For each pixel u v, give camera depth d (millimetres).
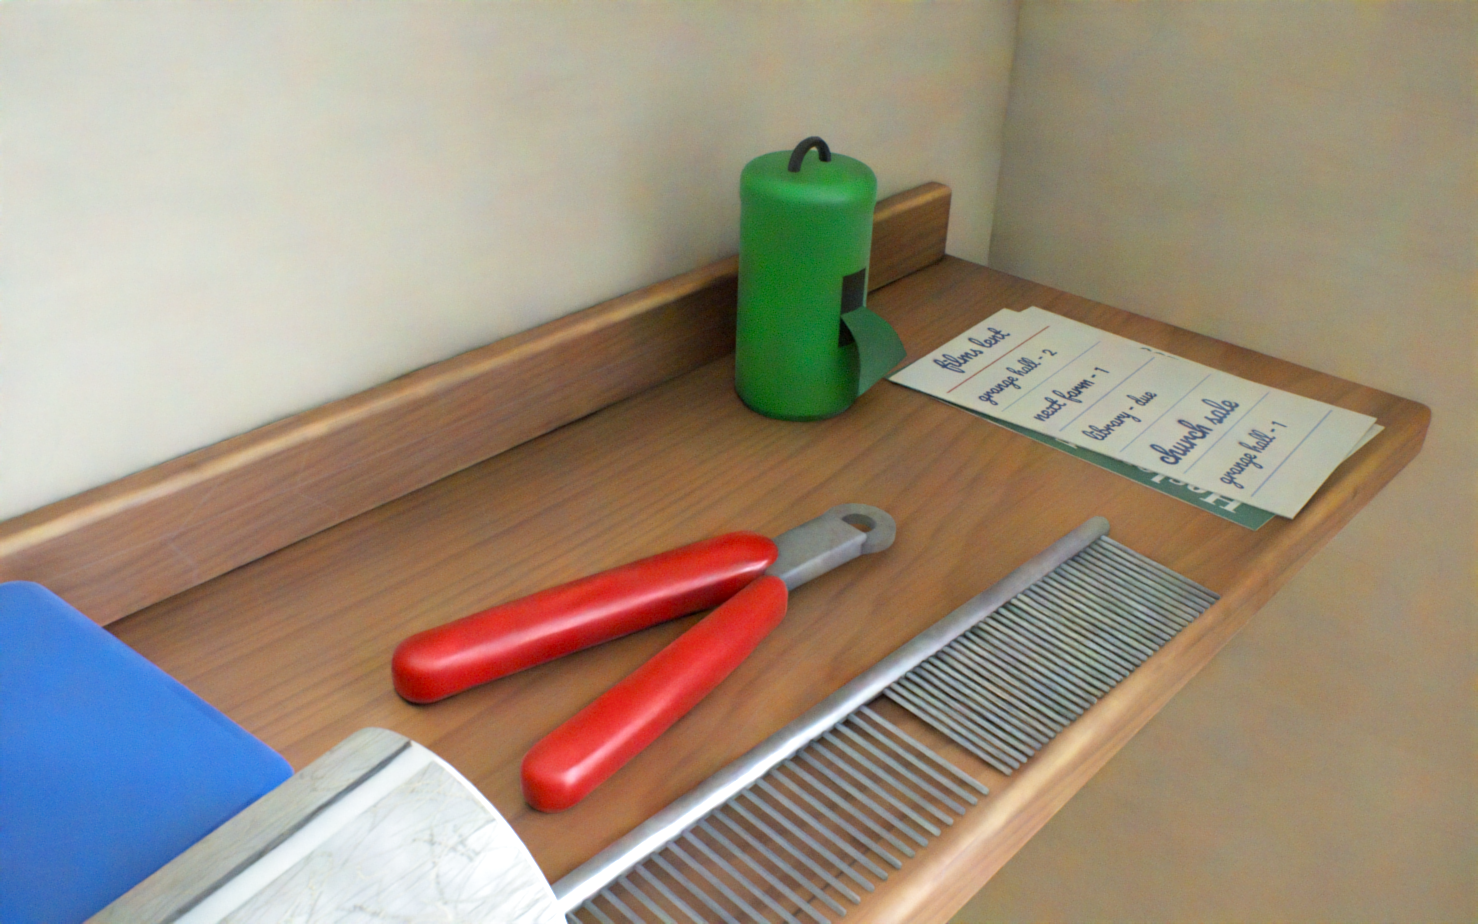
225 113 303
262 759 231
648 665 289
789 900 250
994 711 296
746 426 408
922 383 434
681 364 432
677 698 284
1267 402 431
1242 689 571
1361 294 482
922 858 260
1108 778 635
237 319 322
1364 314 484
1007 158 556
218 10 294
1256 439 409
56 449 301
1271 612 549
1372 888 563
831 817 266
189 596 324
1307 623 540
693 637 297
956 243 556
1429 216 459
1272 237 496
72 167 282
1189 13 488
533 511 362
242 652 307
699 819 262
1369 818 553
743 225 394
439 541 348
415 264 355
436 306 365
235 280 318
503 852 183
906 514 368
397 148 339
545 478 377
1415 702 523
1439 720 519
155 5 283
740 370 414
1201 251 515
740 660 304
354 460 347
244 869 176
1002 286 511
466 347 378
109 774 230
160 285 305
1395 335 480
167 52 289
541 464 384
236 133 306
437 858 180
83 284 292
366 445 349
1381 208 468
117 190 291
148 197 296
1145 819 629
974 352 456
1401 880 553
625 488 374
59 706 244
